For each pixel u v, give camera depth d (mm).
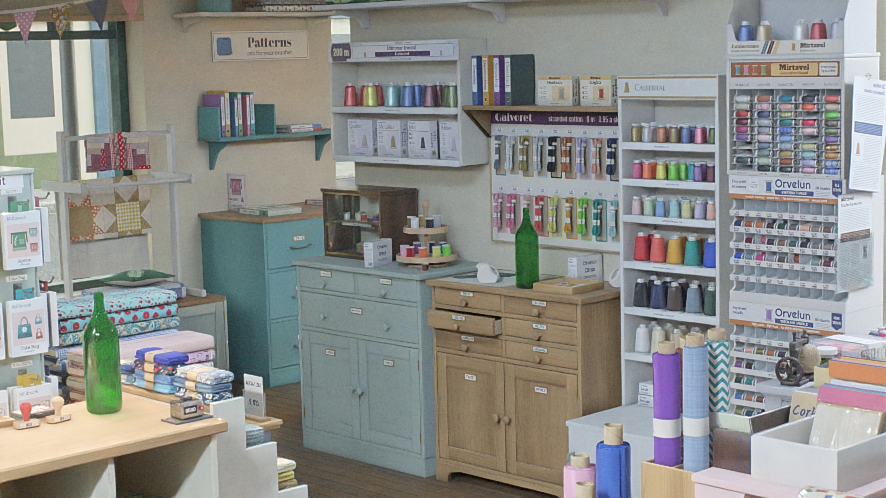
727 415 3869
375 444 7048
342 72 7434
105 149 8183
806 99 5417
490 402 6537
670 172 6008
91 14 8454
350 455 7181
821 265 5452
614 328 6276
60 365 5532
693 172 5929
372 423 7057
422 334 6765
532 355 6330
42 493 4189
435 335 6724
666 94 5953
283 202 9480
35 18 8219
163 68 8827
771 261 5588
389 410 6965
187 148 8975
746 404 5722
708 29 6047
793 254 5566
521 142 6717
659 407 4004
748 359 5738
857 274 5410
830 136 5372
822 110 5392
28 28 8107
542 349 6285
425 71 7171
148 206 8551
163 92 8838
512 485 6681
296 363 8879
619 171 6157
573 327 6159
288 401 8403
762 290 5689
